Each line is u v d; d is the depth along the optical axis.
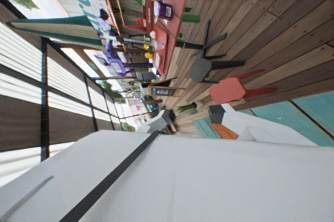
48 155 1.008
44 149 1.007
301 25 0.447
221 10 0.712
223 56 0.840
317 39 0.426
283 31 0.501
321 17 0.399
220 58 0.876
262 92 0.573
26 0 3.814
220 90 0.640
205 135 0.670
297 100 0.214
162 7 0.422
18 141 0.872
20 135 0.915
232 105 0.962
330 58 0.417
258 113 0.299
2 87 0.915
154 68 2.245
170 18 0.476
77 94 2.113
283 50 0.525
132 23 1.867
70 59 2.199
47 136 1.079
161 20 0.579
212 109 0.055
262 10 0.535
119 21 1.771
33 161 0.924
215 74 0.994
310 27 0.429
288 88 0.566
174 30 0.506
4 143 0.789
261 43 0.592
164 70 0.869
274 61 0.573
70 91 1.930
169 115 0.070
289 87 0.561
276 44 0.539
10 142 0.822
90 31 1.033
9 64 1.060
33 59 1.403
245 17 0.610
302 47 0.468
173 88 1.621
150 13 0.632
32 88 1.216
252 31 0.606
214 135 0.569
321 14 0.397
